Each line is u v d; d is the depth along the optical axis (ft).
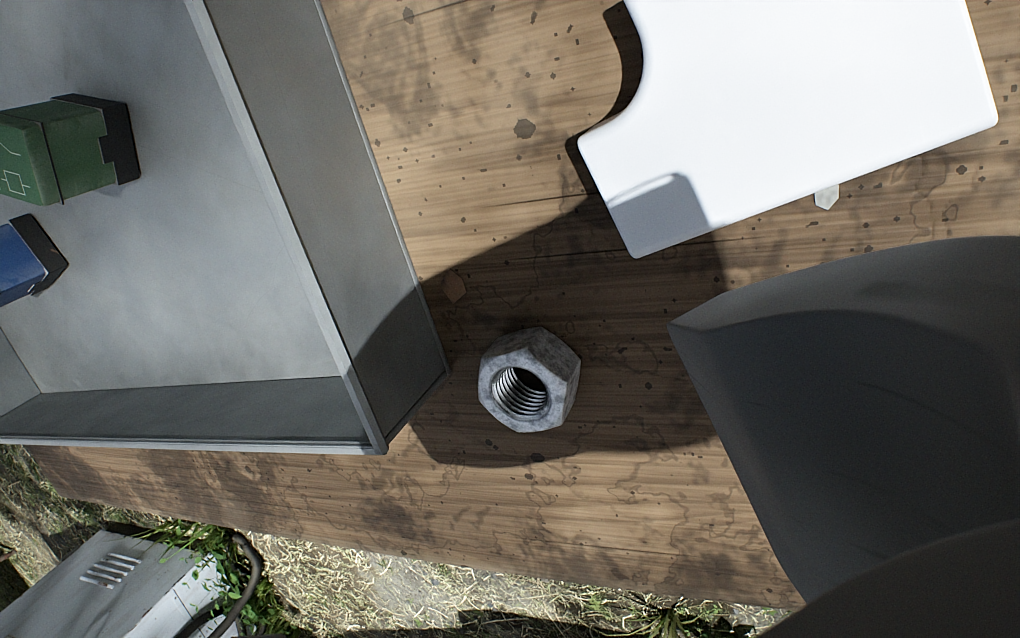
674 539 0.765
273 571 7.008
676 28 0.443
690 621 4.542
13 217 0.964
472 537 0.909
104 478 1.297
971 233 0.490
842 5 0.398
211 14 0.489
